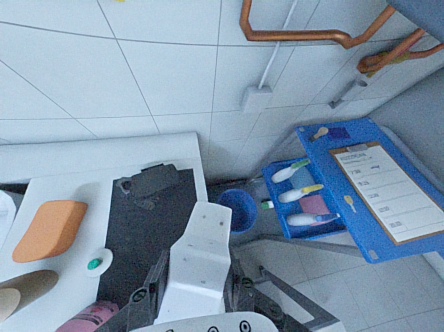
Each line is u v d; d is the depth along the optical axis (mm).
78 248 388
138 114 455
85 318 294
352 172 533
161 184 428
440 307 1273
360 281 1257
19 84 337
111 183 462
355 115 755
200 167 523
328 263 1275
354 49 420
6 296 296
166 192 470
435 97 592
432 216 498
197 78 387
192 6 270
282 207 877
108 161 490
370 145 599
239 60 369
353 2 326
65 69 321
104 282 367
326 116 702
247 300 108
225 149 790
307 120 697
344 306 1173
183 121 522
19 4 247
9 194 430
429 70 579
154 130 535
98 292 360
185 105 459
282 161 960
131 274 378
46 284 336
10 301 295
